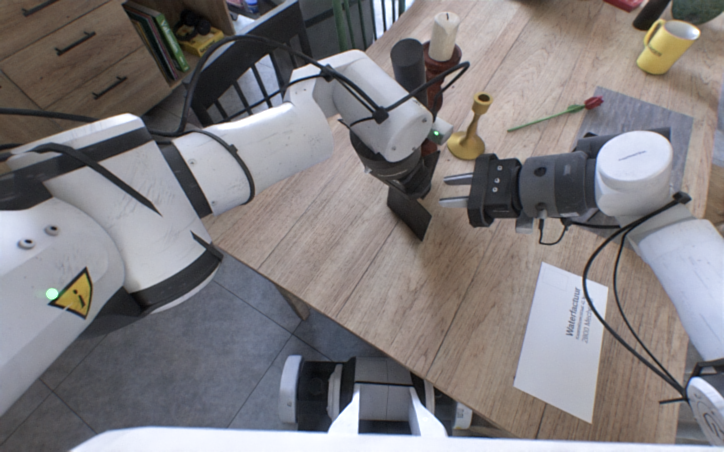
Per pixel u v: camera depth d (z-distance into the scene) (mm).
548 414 494
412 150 375
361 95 311
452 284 594
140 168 218
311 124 307
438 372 523
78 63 1383
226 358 1241
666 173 358
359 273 606
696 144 753
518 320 562
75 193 199
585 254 622
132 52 1543
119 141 207
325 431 981
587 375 520
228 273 1407
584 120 791
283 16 817
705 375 307
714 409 264
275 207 677
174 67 1789
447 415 983
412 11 1027
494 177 508
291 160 306
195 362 1235
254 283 1385
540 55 916
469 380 518
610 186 392
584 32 968
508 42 946
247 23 2319
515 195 479
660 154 354
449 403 977
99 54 1432
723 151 1722
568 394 507
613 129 776
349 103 356
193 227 252
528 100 828
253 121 294
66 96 1400
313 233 647
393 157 360
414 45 343
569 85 854
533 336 549
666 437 479
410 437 65
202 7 1960
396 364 648
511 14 1016
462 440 64
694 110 807
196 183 265
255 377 1209
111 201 207
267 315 1319
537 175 450
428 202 681
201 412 1155
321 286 594
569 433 483
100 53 1434
